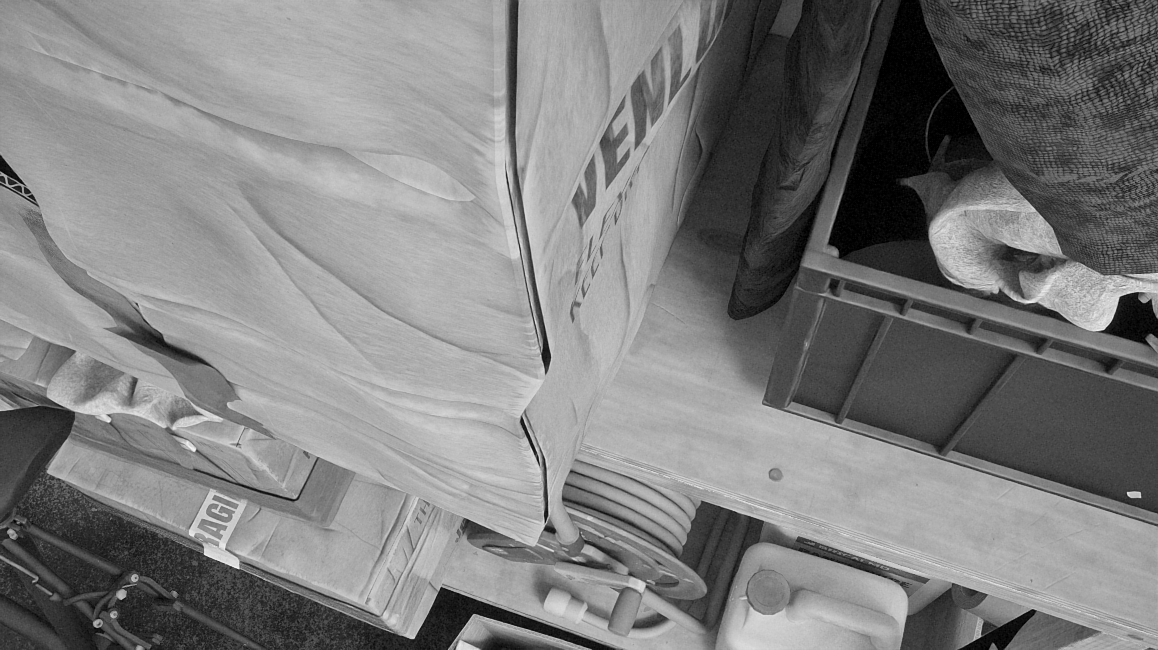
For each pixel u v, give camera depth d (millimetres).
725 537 1491
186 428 982
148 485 1278
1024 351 482
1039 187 220
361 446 576
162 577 1723
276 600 1699
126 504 1272
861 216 643
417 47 202
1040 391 522
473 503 562
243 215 326
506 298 296
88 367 993
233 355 489
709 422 653
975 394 549
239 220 330
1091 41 167
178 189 334
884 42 527
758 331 675
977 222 463
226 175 305
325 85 230
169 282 404
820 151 386
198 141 290
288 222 313
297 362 460
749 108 742
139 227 381
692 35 366
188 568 1726
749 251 536
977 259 469
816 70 328
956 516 622
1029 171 210
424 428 442
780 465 640
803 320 528
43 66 296
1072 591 602
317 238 311
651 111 371
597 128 289
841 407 613
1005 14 164
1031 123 194
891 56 715
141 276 407
